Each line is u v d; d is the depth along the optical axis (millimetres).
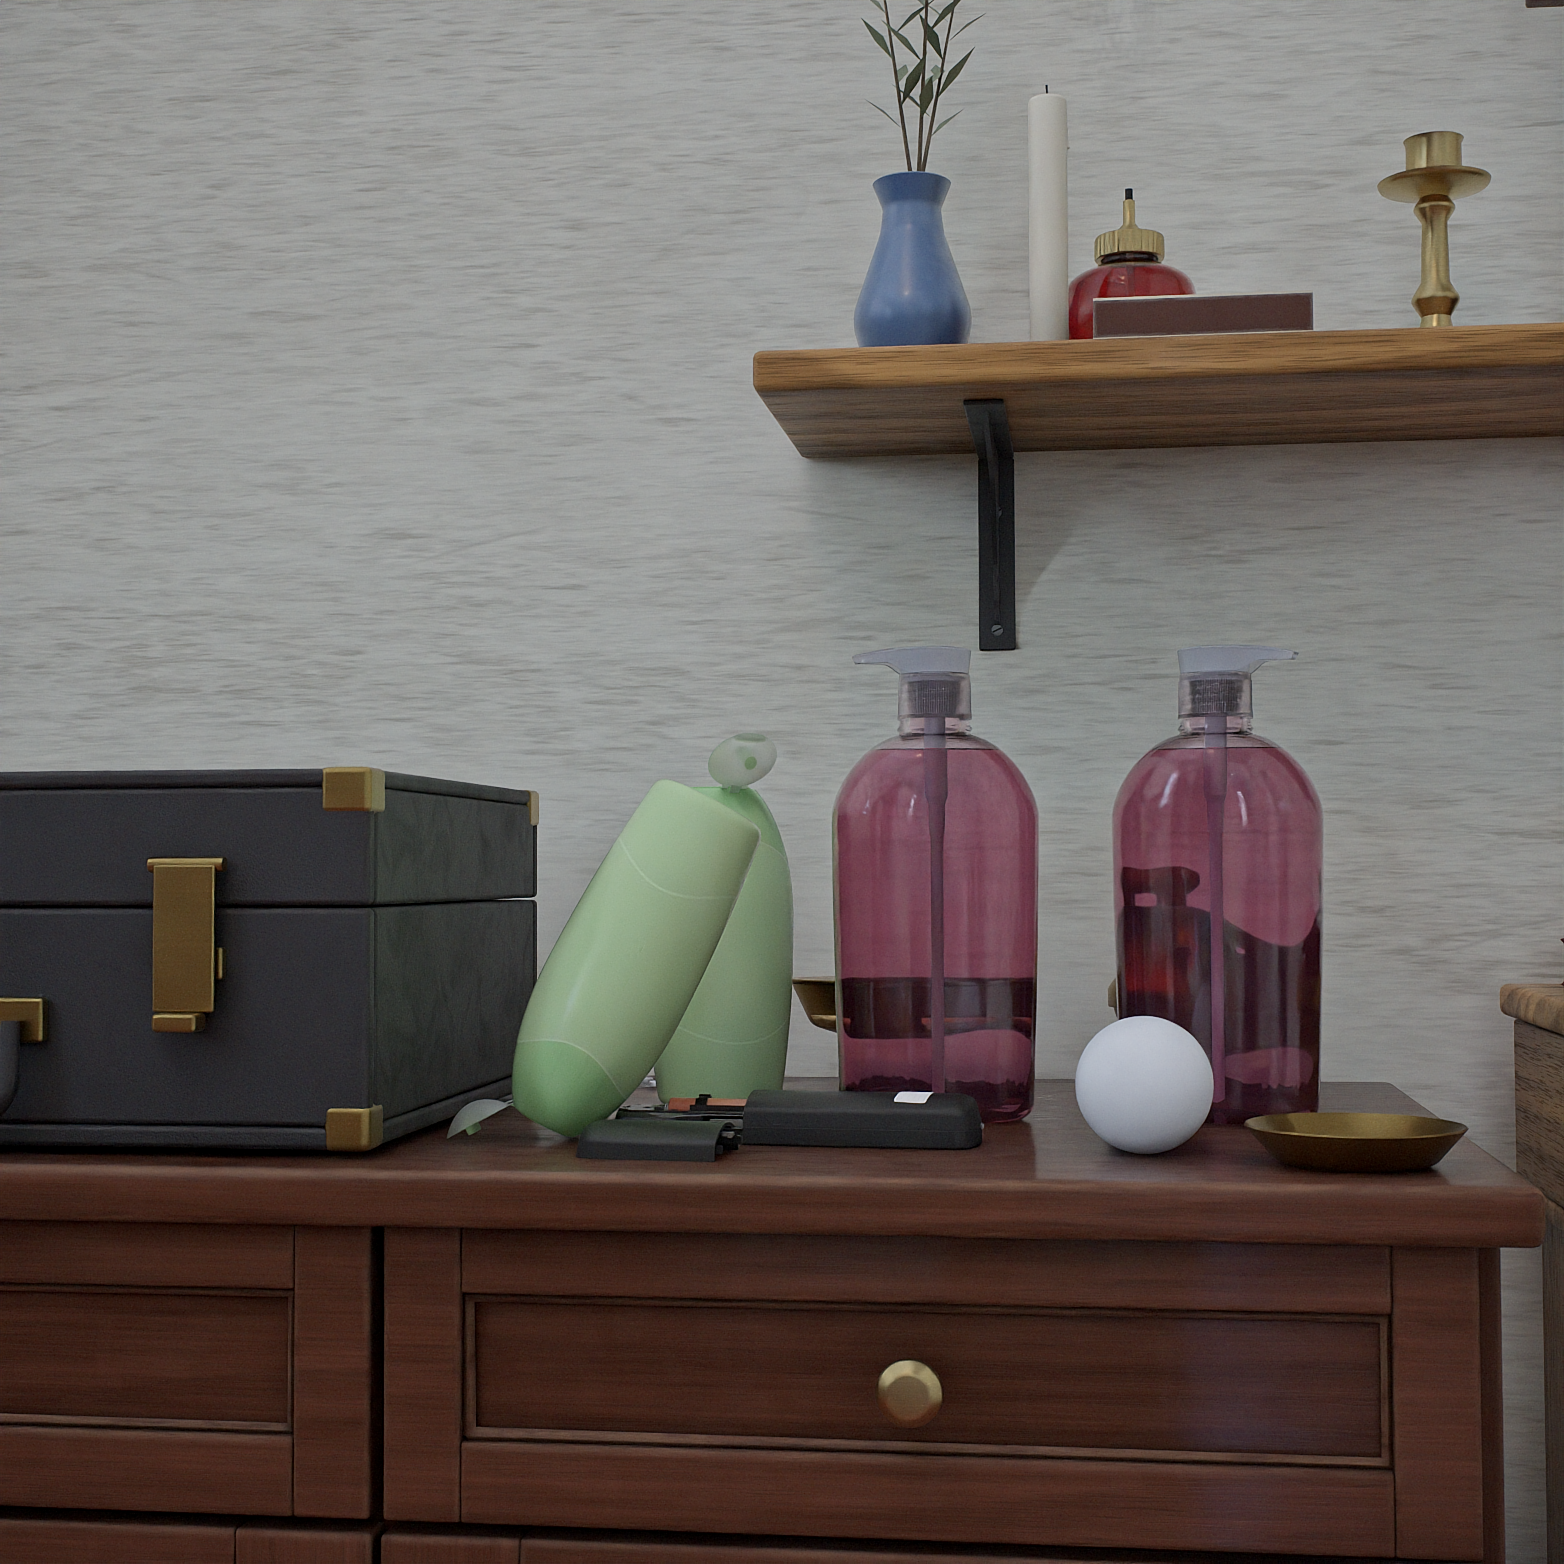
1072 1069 1342
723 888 1032
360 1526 952
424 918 1051
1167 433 1300
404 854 1021
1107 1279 903
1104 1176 907
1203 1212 887
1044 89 1368
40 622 1444
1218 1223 886
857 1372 924
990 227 1369
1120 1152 985
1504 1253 1304
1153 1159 960
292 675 1419
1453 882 1316
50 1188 953
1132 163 1359
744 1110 1017
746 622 1380
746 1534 938
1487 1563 897
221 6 1444
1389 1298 888
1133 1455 902
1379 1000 1319
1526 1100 1223
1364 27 1343
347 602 1416
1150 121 1358
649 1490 925
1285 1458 895
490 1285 938
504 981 1192
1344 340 1139
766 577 1380
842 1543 926
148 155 1447
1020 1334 915
